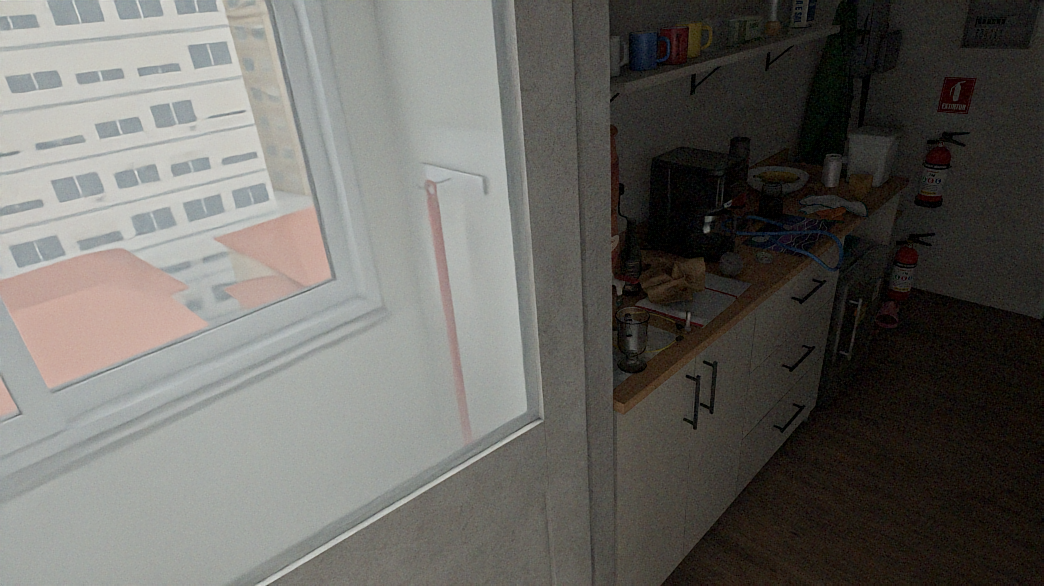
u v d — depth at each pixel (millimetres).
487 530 1136
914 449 2360
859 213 2190
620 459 1431
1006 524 2026
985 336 2996
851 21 2575
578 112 998
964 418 2492
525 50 841
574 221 1006
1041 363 2774
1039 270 3028
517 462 1108
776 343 1969
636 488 1534
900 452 2351
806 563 1953
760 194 2452
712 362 1652
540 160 919
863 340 2673
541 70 868
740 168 1802
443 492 1011
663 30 1691
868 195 2349
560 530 1264
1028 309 3121
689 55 1817
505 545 1185
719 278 1814
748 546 2026
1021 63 2794
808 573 1921
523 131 882
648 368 1443
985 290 3228
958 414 2516
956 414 2517
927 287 3426
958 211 3185
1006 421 2458
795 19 2330
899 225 3414
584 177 1042
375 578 975
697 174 1818
